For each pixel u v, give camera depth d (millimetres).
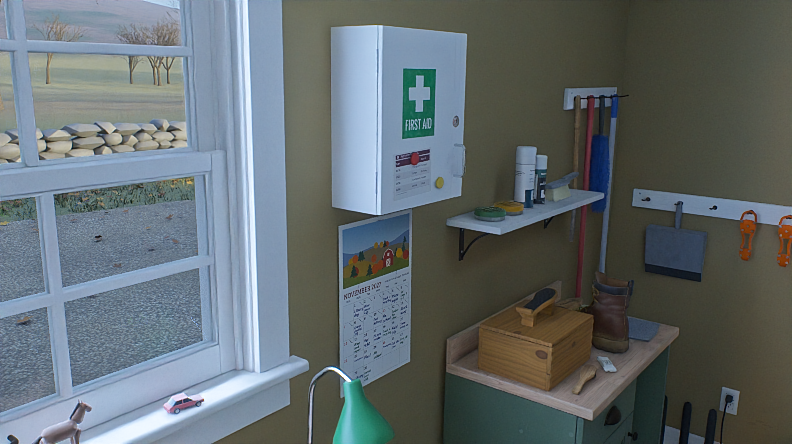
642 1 2915
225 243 1452
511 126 2280
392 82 1504
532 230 2525
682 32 2837
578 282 2850
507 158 2291
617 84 2983
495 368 2039
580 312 2158
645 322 2479
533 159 2167
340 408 1776
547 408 1921
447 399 2143
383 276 1827
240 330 1499
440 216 2017
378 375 1872
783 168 2689
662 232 2962
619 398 2084
